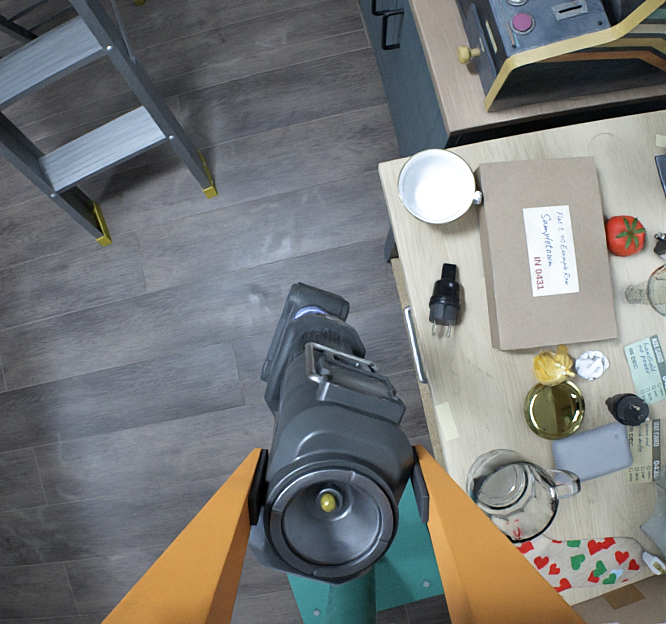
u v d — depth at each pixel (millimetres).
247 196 1636
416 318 751
